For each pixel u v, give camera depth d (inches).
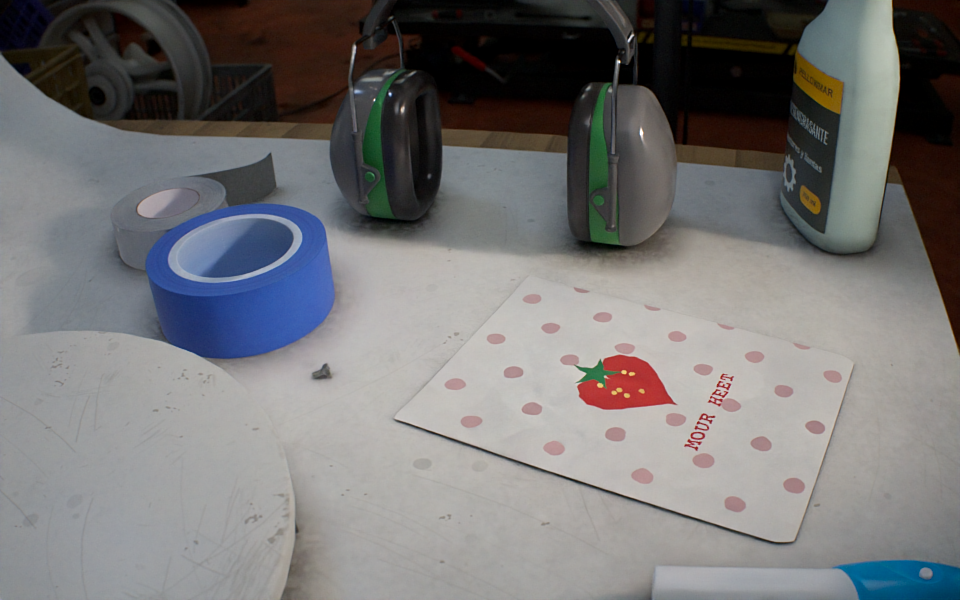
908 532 15.49
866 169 22.53
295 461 18.09
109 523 14.26
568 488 17.18
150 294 23.80
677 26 33.57
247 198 28.15
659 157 22.68
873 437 17.80
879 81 21.30
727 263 23.95
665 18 33.35
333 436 18.72
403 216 25.80
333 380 20.34
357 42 23.29
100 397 17.21
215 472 15.34
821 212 23.67
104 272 24.94
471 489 17.28
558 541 16.04
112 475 15.27
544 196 27.65
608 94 22.91
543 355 20.76
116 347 18.68
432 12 122.77
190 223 23.34
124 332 22.27
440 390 19.83
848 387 19.25
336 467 17.91
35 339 19.04
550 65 127.05
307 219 23.17
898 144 108.26
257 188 28.18
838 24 21.44
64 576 13.21
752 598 13.80
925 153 105.88
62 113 33.85
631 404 19.14
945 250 85.40
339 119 24.50
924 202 94.46
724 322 21.63
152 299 23.57
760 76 115.16
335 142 24.84
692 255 24.36
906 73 109.31
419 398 19.61
